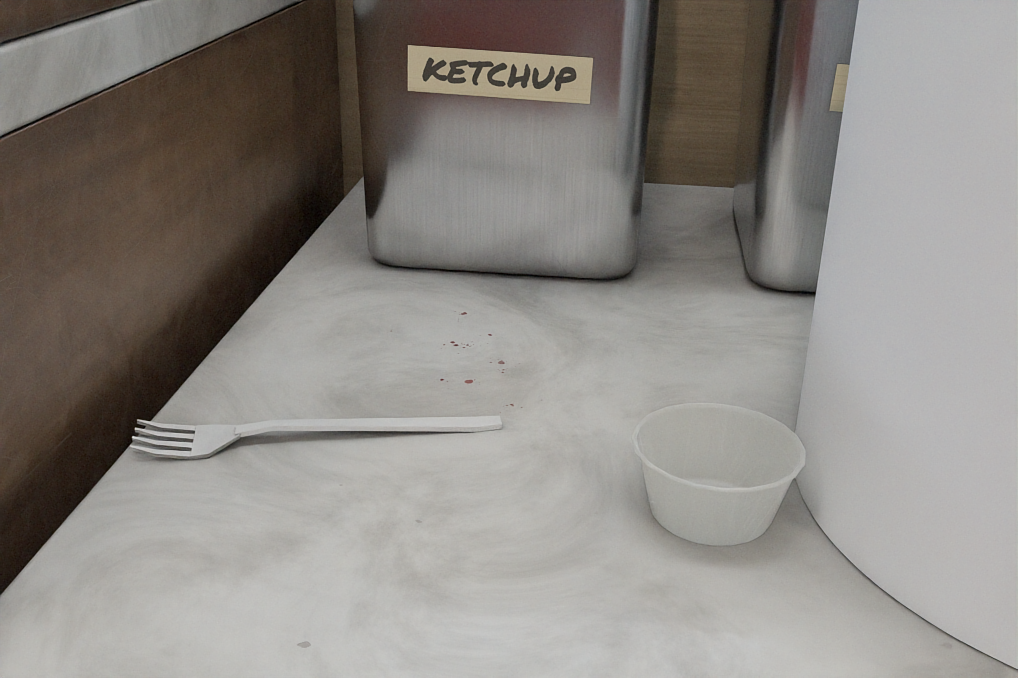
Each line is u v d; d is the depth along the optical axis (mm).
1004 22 281
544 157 579
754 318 568
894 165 329
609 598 355
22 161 384
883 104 333
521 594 356
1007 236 293
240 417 460
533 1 545
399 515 396
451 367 508
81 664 321
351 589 356
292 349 522
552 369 508
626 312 572
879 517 357
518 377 500
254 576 362
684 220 714
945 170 307
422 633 337
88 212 434
